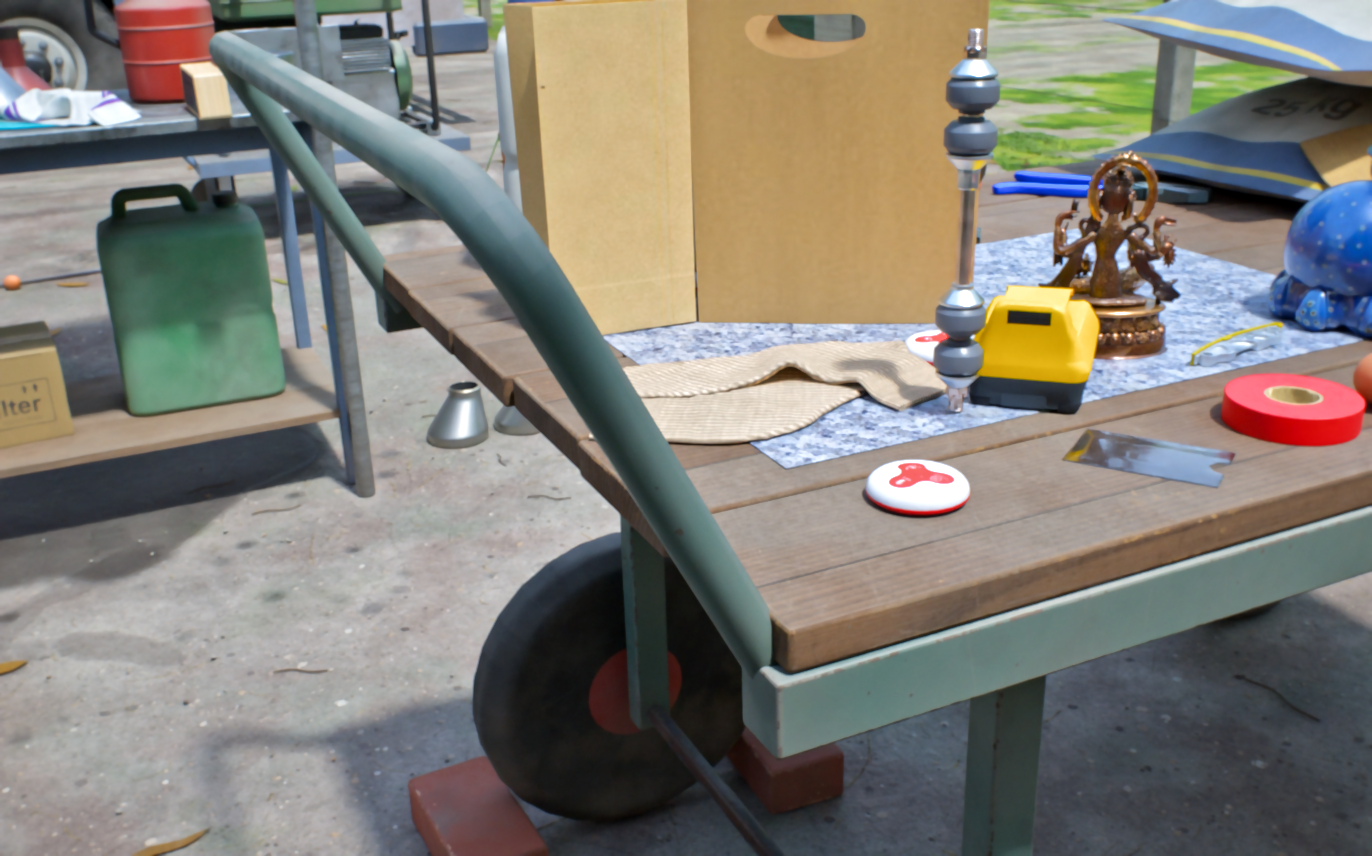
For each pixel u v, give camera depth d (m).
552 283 0.560
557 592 1.519
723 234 1.093
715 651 1.642
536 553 2.374
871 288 1.094
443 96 7.976
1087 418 0.901
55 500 2.648
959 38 1.016
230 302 2.591
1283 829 1.630
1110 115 6.732
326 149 2.370
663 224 1.084
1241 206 1.467
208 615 2.200
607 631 1.563
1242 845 1.605
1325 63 1.301
